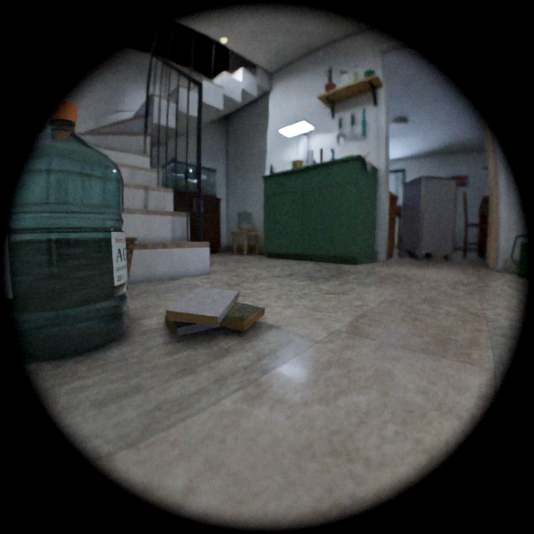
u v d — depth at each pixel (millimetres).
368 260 2012
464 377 306
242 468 187
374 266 1745
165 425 234
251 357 393
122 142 1746
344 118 2165
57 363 331
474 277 1230
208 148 3206
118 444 200
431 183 2201
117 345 417
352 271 1462
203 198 2763
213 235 2915
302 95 2458
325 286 992
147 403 267
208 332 496
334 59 2141
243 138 3174
